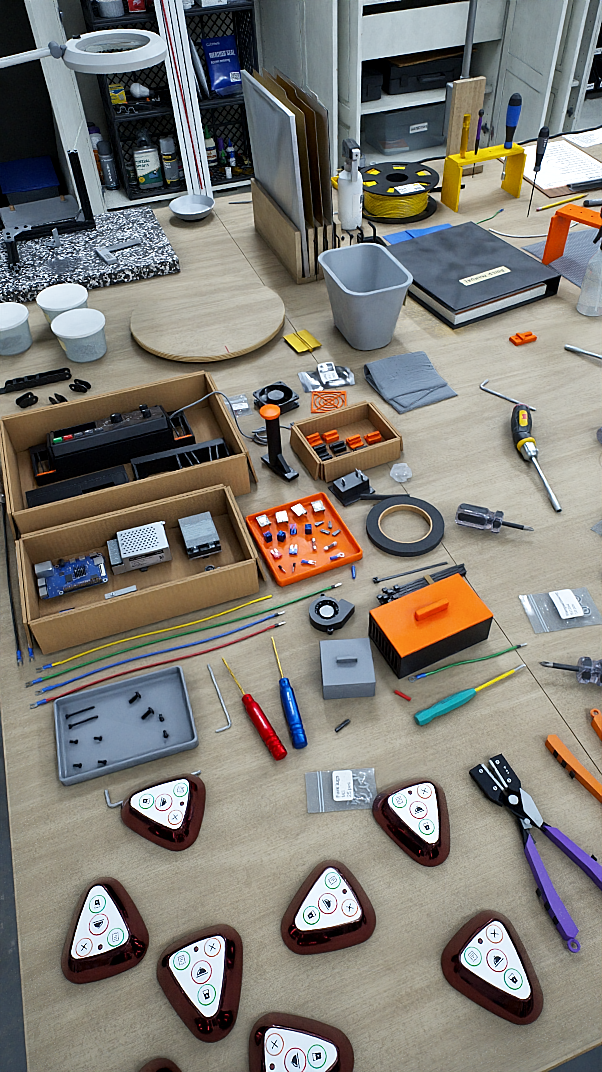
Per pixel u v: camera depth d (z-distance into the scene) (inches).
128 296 59.41
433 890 27.40
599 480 42.44
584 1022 24.48
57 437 43.22
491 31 132.81
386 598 36.36
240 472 41.37
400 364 49.64
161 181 133.80
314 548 39.08
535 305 56.15
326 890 26.69
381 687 33.44
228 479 41.36
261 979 25.62
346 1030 24.53
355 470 42.22
